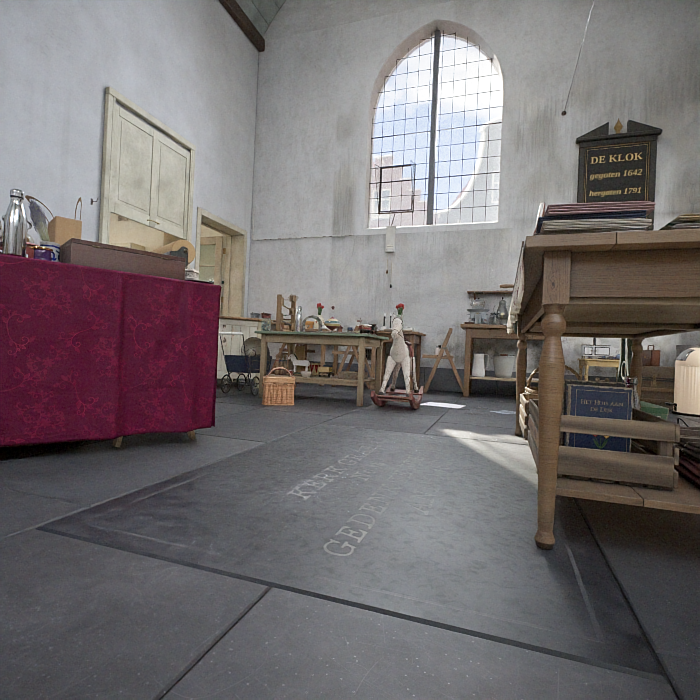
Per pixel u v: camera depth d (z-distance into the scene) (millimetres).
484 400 4730
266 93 6737
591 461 1142
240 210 6476
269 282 6654
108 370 1781
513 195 5537
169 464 1686
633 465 1111
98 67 4163
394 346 3604
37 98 3639
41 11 3642
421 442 2317
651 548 1108
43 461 1653
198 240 5598
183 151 5241
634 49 5133
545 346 1084
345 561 968
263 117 6746
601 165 5201
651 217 5000
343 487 1493
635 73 5124
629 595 879
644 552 1083
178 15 5127
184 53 5245
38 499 1261
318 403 3824
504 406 4230
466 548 1060
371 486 1518
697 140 4913
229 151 6165
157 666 630
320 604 801
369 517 1232
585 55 5301
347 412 3338
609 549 1092
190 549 993
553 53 5418
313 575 902
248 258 6729
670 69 5011
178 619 740
